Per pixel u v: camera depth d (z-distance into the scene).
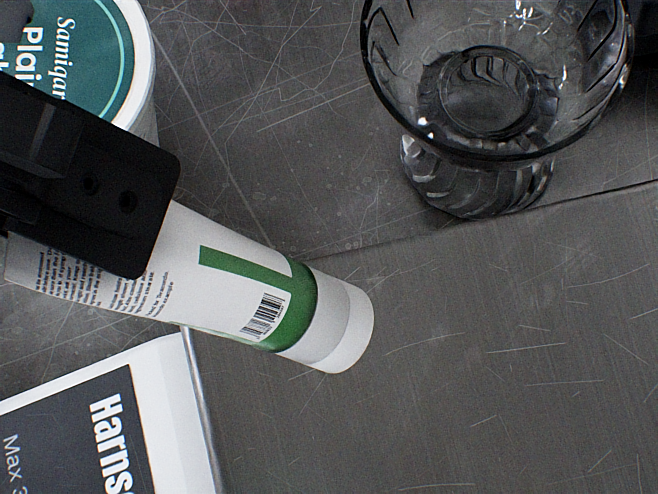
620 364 0.582
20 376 0.688
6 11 0.334
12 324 0.696
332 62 0.734
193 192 0.715
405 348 0.586
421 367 0.583
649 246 0.597
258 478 0.571
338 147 0.720
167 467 0.598
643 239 0.598
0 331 0.695
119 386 0.613
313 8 0.743
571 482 0.569
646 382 0.580
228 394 0.581
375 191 0.713
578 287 0.592
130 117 0.612
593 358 0.583
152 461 0.601
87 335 0.694
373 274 0.595
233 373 0.584
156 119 0.726
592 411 0.577
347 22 0.741
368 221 0.709
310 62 0.734
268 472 0.572
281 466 0.572
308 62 0.734
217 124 0.725
